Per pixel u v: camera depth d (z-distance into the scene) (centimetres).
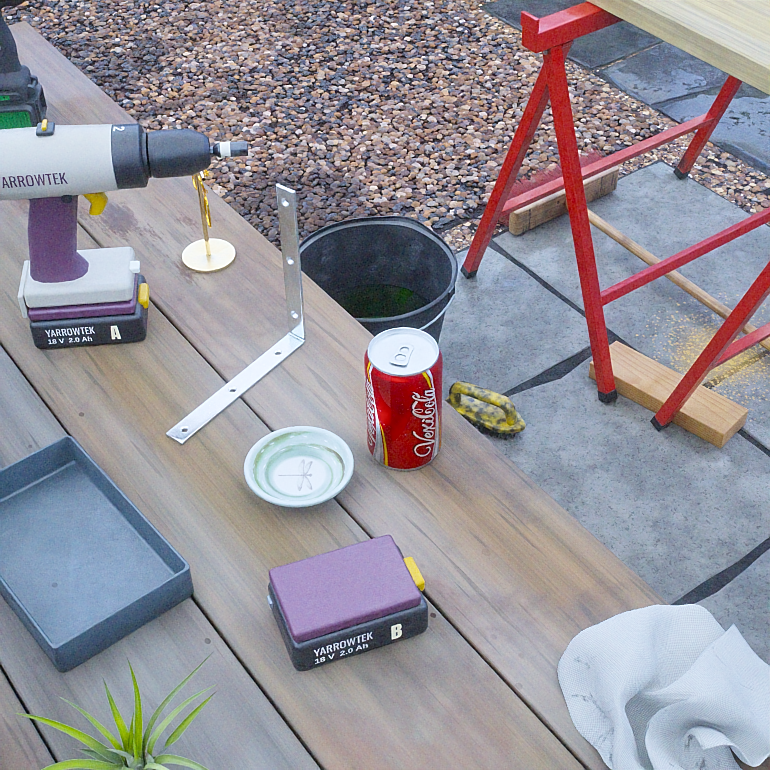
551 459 232.9
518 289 270.2
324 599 97.2
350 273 250.7
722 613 206.8
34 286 122.7
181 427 117.9
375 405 109.2
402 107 326.1
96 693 97.0
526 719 94.7
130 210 144.6
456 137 315.0
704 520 221.5
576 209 225.6
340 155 309.7
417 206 293.6
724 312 258.0
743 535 218.9
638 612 98.0
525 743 93.2
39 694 97.0
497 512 109.9
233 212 143.9
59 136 113.8
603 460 232.6
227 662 98.9
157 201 145.8
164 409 120.2
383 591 97.7
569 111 218.9
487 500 111.0
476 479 112.9
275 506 110.9
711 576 212.7
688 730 92.2
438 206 292.8
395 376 106.1
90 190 115.9
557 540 107.5
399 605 97.0
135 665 98.8
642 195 295.2
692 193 295.5
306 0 372.4
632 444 235.4
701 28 199.4
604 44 349.5
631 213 289.9
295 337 127.0
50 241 120.2
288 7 369.0
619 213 290.1
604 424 239.4
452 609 102.4
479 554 106.5
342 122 322.1
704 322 261.0
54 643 100.1
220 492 112.2
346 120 321.7
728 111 322.4
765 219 253.7
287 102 329.0
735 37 197.1
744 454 233.0
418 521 109.3
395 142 313.9
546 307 265.6
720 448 234.2
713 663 93.7
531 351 255.3
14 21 365.9
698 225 286.1
